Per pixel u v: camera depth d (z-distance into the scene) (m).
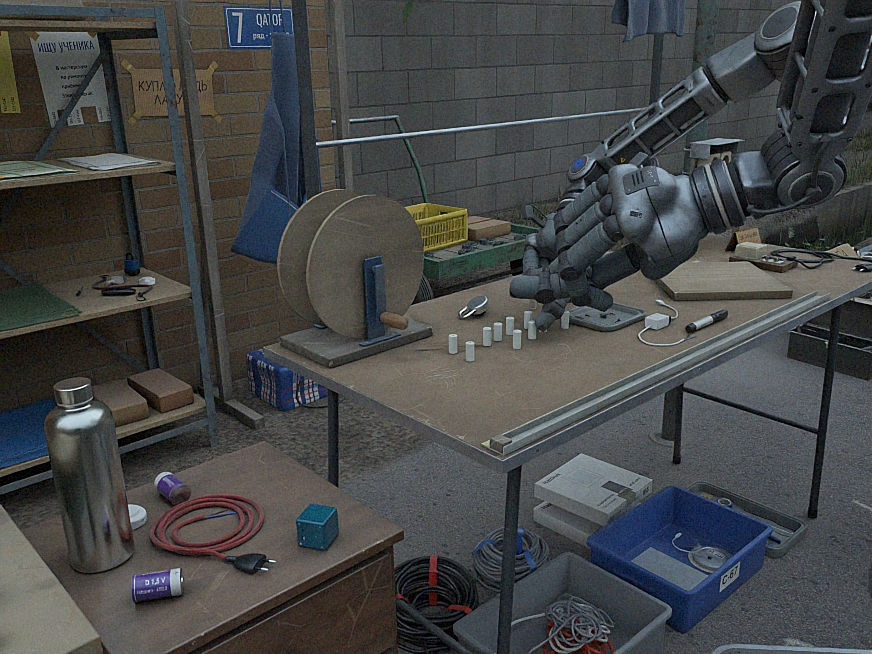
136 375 2.831
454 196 5.524
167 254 3.016
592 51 6.148
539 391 1.322
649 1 1.867
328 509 1.148
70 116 2.679
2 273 2.652
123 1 2.709
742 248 2.051
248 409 2.971
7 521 0.965
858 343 3.278
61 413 1.033
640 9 1.837
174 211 2.995
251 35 3.038
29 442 2.485
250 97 3.095
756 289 1.783
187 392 2.723
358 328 1.499
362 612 1.160
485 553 2.033
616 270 1.032
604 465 2.342
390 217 1.489
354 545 1.140
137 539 1.168
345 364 1.454
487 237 4.088
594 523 2.209
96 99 2.721
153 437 2.618
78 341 2.869
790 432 2.798
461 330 1.619
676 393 2.510
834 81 0.795
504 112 5.662
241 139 3.110
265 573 1.084
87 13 2.196
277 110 2.780
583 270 1.001
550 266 1.526
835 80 0.796
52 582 0.851
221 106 3.025
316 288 1.413
